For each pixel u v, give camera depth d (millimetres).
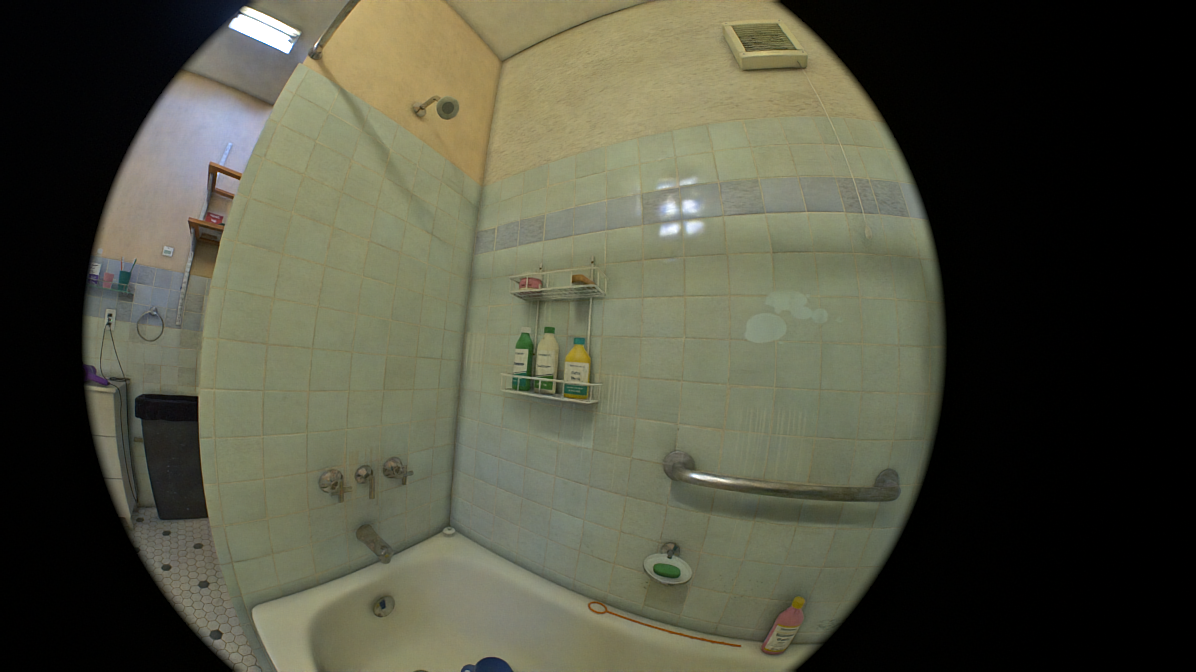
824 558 363
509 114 1104
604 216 798
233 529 429
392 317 814
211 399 429
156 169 789
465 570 822
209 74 825
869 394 376
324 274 639
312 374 624
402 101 770
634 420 693
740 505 517
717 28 579
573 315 826
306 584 549
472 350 1047
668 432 640
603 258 788
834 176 428
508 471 896
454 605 799
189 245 1071
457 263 1031
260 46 813
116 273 703
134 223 754
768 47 449
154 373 934
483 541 923
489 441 955
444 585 815
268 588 462
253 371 508
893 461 308
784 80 477
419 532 898
